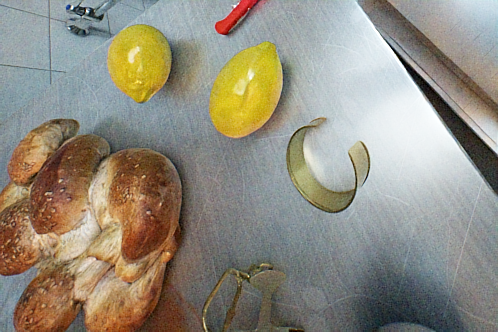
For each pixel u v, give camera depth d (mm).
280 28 273
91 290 198
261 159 235
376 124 215
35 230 203
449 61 803
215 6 310
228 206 231
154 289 206
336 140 220
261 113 207
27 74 531
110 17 810
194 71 289
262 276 193
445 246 177
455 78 849
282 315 193
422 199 189
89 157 236
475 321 162
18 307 189
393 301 176
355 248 192
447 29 811
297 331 184
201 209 237
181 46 307
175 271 227
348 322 180
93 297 198
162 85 276
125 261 196
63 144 261
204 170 248
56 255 204
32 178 248
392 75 223
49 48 597
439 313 168
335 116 227
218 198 236
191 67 292
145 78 256
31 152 246
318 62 248
